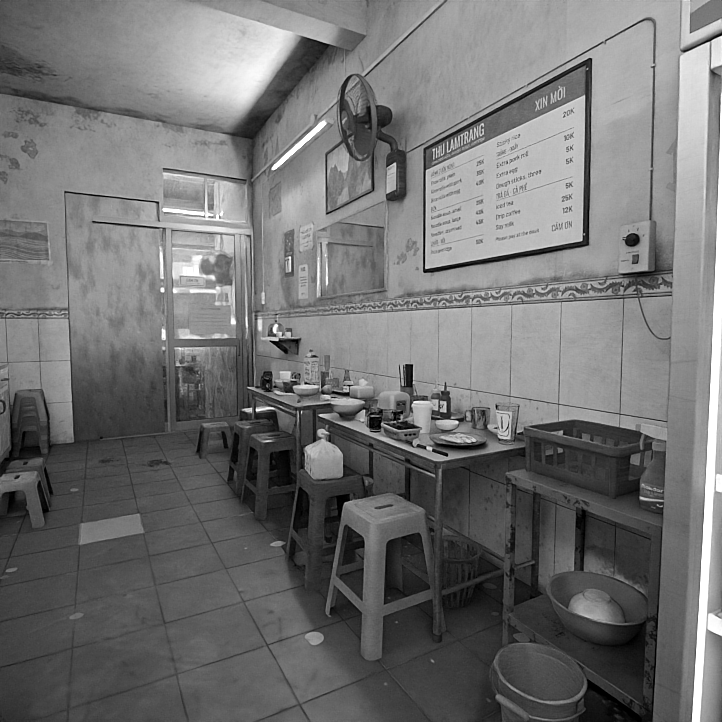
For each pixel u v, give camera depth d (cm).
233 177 518.2
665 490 90.8
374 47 295.6
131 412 486.2
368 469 319.9
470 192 223.2
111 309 472.2
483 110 215.7
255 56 364.4
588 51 169.1
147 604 188.6
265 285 499.5
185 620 178.3
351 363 336.3
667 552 90.8
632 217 157.6
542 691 131.5
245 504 297.2
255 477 304.0
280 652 160.5
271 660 156.6
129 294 479.4
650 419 154.9
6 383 387.3
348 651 161.0
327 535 243.0
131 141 468.6
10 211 425.0
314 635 169.0
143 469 371.0
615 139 161.7
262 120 478.1
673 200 146.1
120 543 242.6
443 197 240.5
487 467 221.2
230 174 516.5
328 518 235.1
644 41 151.7
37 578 207.9
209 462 391.4
